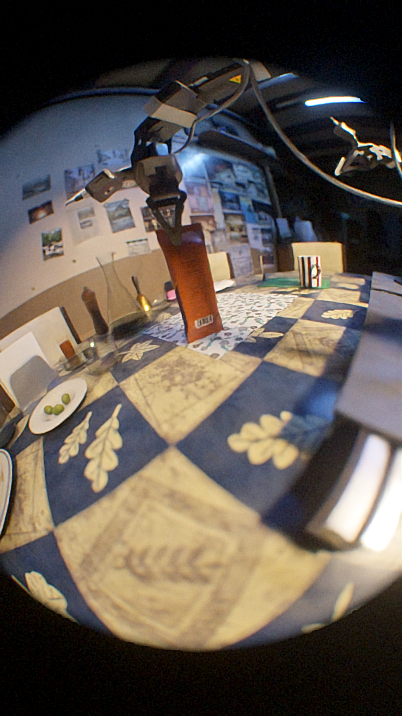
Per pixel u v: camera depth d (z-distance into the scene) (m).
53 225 0.533
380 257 2.099
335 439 0.106
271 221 1.503
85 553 0.051
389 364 0.094
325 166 1.655
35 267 0.558
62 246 0.615
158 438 0.153
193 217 1.013
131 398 0.214
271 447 0.121
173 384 0.222
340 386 0.148
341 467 0.085
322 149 1.023
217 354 0.260
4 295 0.478
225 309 0.440
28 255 0.506
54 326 0.477
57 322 0.490
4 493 0.063
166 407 0.188
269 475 0.101
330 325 0.258
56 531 0.061
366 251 2.350
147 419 0.177
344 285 0.462
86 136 0.314
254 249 1.467
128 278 0.914
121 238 0.802
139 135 0.102
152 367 0.271
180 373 0.240
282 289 0.518
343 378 0.155
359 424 0.072
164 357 0.291
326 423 0.121
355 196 1.767
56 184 0.418
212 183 0.978
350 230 2.229
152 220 0.864
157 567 0.052
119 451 0.144
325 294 0.406
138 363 0.294
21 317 0.582
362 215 1.936
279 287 0.549
